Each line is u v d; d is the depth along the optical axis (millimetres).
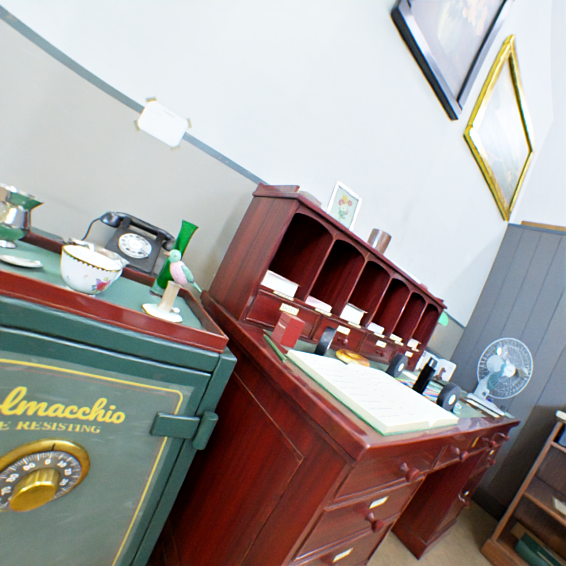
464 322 2297
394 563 1040
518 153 2022
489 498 1765
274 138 949
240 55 789
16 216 389
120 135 693
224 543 513
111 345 368
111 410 389
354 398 492
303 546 414
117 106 665
